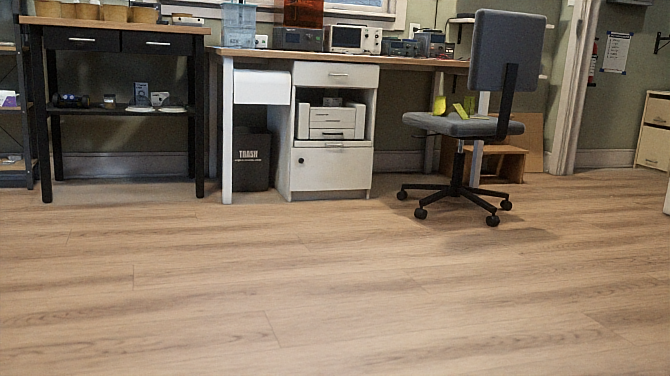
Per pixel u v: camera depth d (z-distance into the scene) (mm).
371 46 3238
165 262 2023
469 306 1810
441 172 3779
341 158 2903
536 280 2054
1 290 1735
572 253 2364
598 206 3159
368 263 2124
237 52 2590
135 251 2110
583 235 2617
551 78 3970
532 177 3828
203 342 1504
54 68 2884
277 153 3082
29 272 1875
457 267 2135
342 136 2910
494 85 2506
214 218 2555
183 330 1560
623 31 4081
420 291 1902
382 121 3643
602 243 2517
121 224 2402
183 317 1632
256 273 1973
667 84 4340
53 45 2450
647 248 2484
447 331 1639
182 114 2765
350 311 1729
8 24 2843
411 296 1860
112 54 3032
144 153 3205
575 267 2206
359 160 2938
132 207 2648
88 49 2498
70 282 1818
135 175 3203
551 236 2575
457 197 3178
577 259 2296
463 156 2846
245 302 1748
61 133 3048
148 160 3216
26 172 2808
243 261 2074
